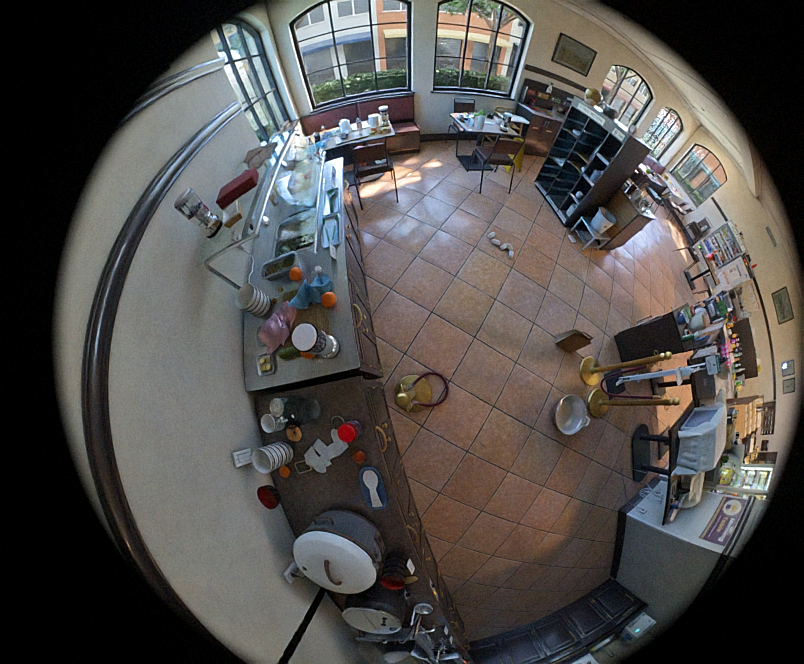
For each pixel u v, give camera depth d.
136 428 0.188
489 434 1.647
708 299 1.567
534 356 1.825
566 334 1.727
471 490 1.518
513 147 1.676
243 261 0.958
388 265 1.995
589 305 1.991
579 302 1.991
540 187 2.326
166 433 0.311
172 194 0.332
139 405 0.227
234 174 0.748
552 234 2.214
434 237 2.099
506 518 1.441
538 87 1.567
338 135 1.541
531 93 1.710
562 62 0.960
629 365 1.274
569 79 1.255
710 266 1.677
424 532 1.289
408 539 0.755
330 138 1.636
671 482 0.833
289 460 0.777
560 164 1.824
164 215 0.324
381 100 1.748
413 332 1.839
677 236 2.766
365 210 2.182
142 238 0.239
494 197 2.318
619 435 1.636
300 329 0.663
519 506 1.473
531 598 1.084
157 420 0.289
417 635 0.421
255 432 0.817
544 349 1.845
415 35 0.804
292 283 0.993
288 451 0.782
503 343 1.844
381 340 1.812
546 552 1.304
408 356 1.788
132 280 0.227
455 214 2.199
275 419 0.786
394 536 0.756
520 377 1.774
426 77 1.512
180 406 0.415
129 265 0.198
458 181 2.372
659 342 1.296
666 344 1.214
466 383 1.748
